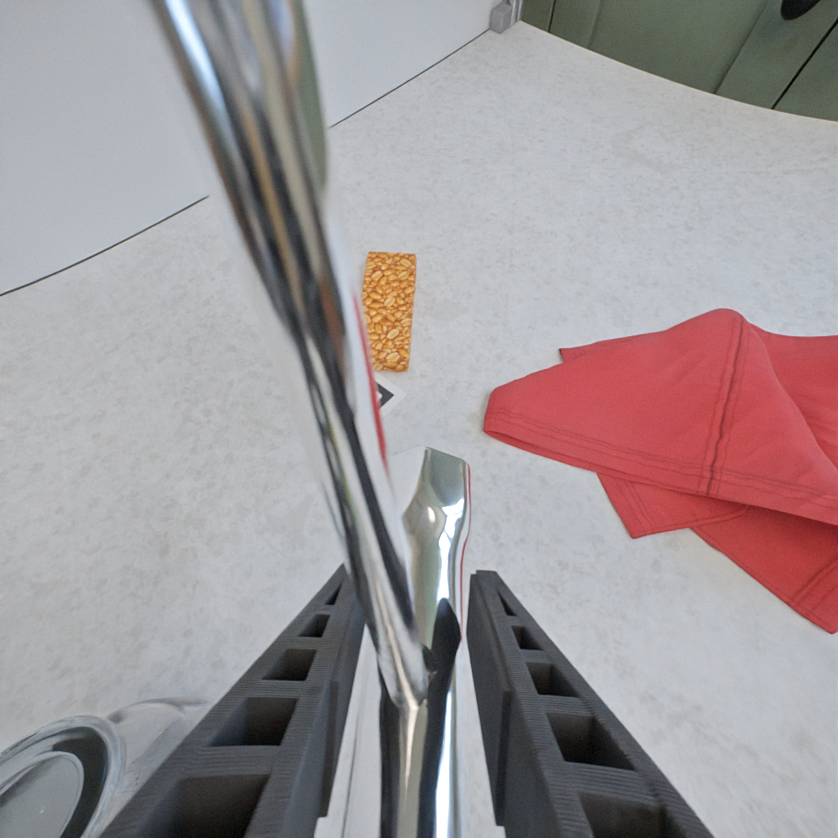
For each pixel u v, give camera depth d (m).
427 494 0.106
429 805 0.073
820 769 0.269
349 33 0.506
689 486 0.322
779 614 0.300
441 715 0.081
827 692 0.283
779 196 0.484
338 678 0.057
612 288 0.430
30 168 0.391
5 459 0.350
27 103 0.376
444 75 0.598
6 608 0.304
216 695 0.278
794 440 0.314
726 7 0.675
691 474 0.325
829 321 0.409
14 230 0.404
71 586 0.308
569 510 0.330
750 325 0.375
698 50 0.707
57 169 0.400
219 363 0.390
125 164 0.425
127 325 0.409
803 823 0.261
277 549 0.317
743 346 0.358
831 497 0.294
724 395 0.341
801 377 0.371
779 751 0.270
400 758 0.076
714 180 0.499
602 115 0.556
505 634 0.069
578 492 0.336
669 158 0.517
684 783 0.262
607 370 0.367
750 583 0.308
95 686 0.283
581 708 0.055
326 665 0.058
